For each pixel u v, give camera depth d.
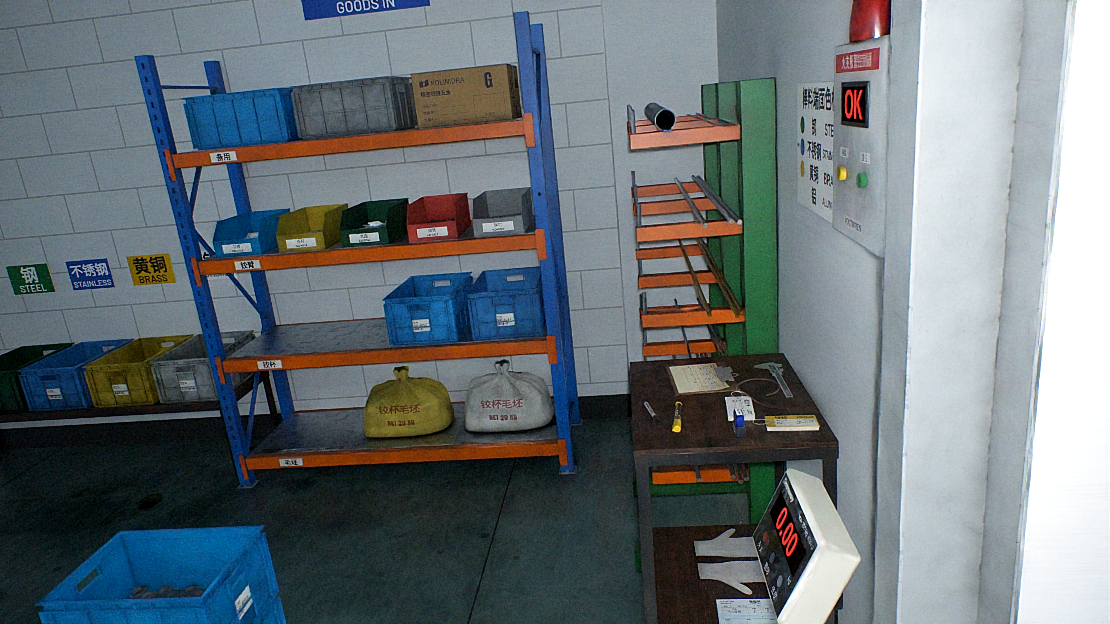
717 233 2.212
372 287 3.722
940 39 0.801
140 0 3.413
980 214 0.850
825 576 1.144
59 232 3.789
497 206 3.373
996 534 0.929
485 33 3.318
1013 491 0.878
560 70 3.335
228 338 3.878
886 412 0.906
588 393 3.784
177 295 3.832
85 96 3.569
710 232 2.213
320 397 3.931
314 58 3.418
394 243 3.114
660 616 1.906
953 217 0.854
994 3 0.786
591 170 3.453
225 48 3.441
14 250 3.841
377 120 3.037
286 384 3.878
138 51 3.482
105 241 3.780
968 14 0.791
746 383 1.907
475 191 3.532
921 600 1.004
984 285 0.873
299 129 3.082
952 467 0.944
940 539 0.975
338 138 2.953
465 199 3.323
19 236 3.815
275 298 3.787
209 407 3.483
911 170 0.774
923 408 0.924
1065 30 0.717
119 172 3.665
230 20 3.403
